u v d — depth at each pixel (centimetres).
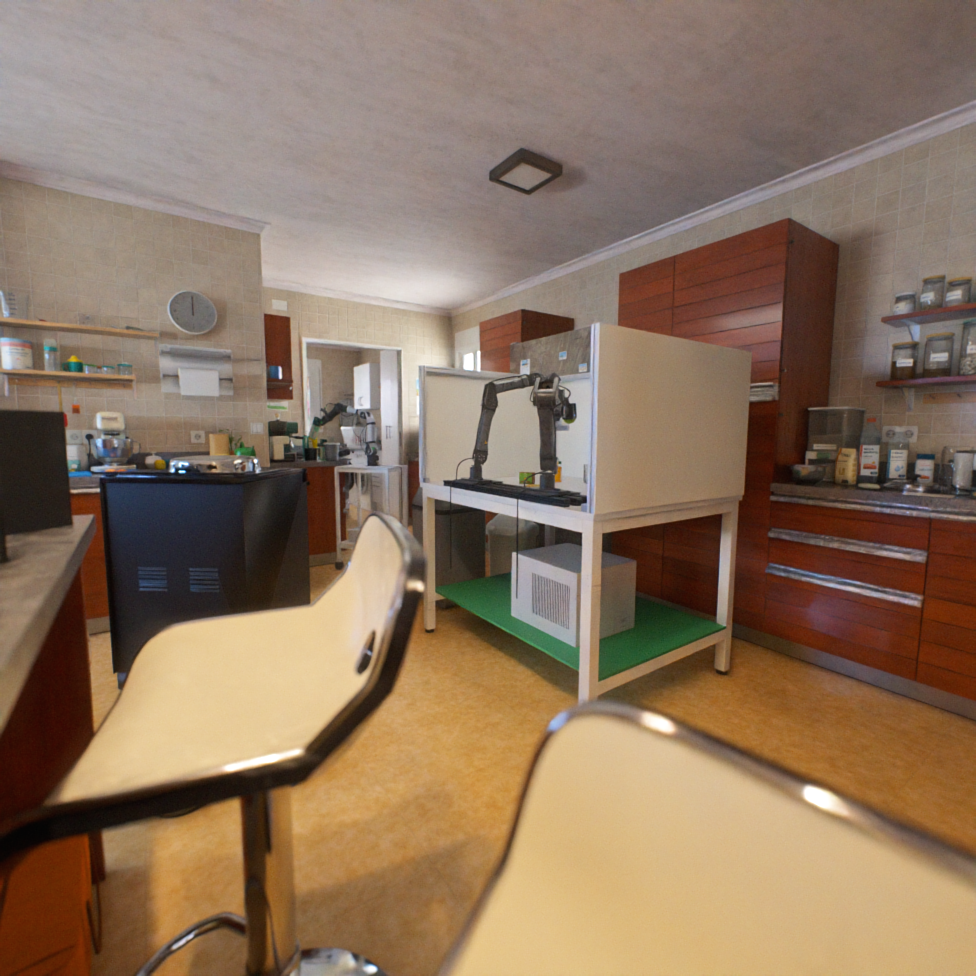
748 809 29.9
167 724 67.2
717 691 209.3
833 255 257.3
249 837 73.0
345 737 53.9
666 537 290.1
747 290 244.6
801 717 190.4
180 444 328.0
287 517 234.7
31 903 90.0
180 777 49.8
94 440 275.5
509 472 298.5
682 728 33.5
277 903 74.9
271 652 87.9
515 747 171.3
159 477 197.7
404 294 518.0
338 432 833.5
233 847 129.6
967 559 183.4
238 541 199.6
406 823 137.8
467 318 561.4
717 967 30.4
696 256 265.2
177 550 201.3
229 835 133.4
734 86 205.6
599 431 159.6
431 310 570.9
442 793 149.3
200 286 327.0
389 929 108.4
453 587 273.2
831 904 26.6
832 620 221.1
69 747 113.8
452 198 305.2
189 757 59.6
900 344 231.3
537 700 201.5
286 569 234.2
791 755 167.8
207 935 106.9
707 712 193.5
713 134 238.6
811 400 256.5
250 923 74.7
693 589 277.4
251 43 184.1
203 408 333.9
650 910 33.4
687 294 270.7
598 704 37.5
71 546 83.4
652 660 189.8
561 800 37.8
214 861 125.3
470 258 410.1
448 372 265.0
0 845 45.5
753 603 250.0
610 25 175.2
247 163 266.5
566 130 236.1
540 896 36.9
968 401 223.4
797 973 27.6
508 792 149.9
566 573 199.2
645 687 212.3
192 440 330.8
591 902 35.5
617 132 237.4
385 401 614.3
